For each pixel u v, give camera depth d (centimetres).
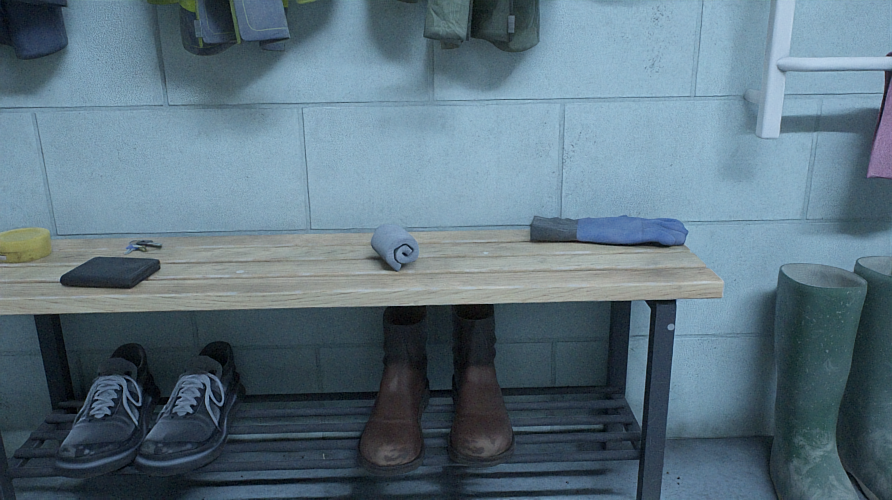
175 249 131.2
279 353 145.6
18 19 115.9
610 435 129.0
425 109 131.9
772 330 147.3
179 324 143.1
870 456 134.8
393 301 111.2
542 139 134.2
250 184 135.1
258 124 131.8
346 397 143.4
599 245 128.6
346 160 134.3
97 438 118.7
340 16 126.7
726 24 129.0
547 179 136.5
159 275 117.3
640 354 148.0
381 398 126.8
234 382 139.1
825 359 125.2
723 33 129.4
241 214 136.8
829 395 128.1
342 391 148.4
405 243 116.5
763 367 149.6
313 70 129.3
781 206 139.4
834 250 142.5
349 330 144.5
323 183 135.5
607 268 118.7
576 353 147.5
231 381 136.9
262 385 147.5
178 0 117.3
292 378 147.2
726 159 136.3
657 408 119.2
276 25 111.0
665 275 114.5
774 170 137.3
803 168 137.3
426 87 130.7
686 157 136.0
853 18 129.3
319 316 143.4
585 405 139.3
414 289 110.8
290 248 129.2
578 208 138.4
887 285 126.9
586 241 130.8
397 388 127.5
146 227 137.0
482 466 118.0
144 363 137.3
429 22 112.1
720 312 145.7
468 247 128.5
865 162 137.3
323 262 122.1
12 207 135.1
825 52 131.0
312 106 131.2
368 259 124.9
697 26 128.9
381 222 138.0
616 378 144.2
